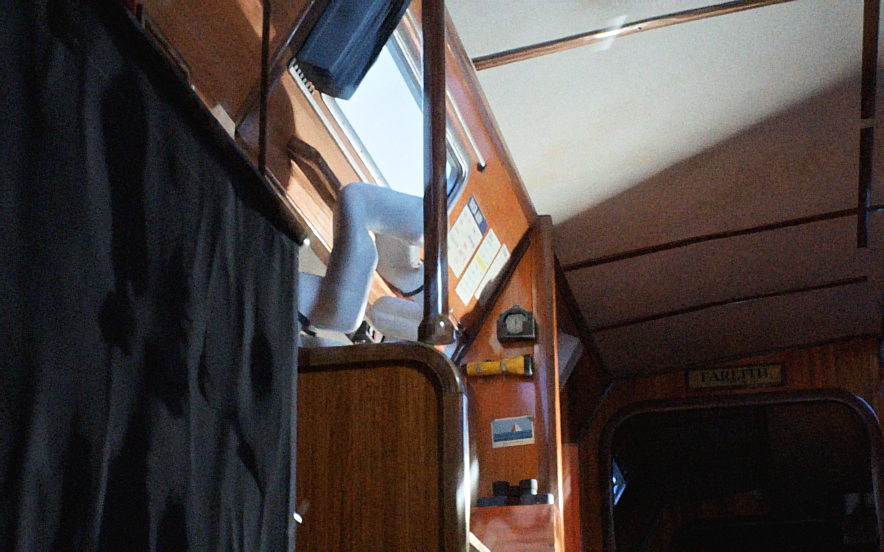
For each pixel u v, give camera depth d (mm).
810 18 3545
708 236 4618
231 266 1237
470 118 3672
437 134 2732
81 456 950
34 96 927
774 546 8560
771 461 6319
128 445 1018
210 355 1171
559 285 4741
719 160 4169
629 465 6556
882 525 5356
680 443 6576
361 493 2561
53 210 940
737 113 3932
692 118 3932
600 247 4598
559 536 4030
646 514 7263
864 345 5574
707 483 7236
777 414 5724
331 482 2577
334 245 2995
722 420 6318
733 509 7431
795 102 3911
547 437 4136
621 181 4211
